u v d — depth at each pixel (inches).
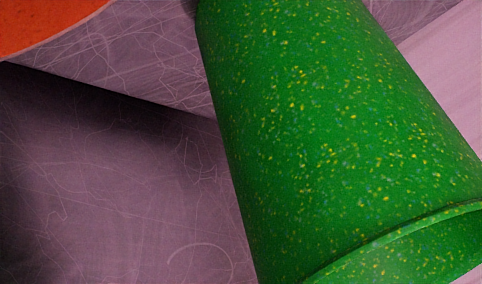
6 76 14.46
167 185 16.32
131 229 14.90
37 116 14.55
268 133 12.61
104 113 15.98
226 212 17.34
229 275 16.35
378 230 11.57
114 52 14.39
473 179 12.15
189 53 15.20
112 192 15.02
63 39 13.63
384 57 12.96
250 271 16.93
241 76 13.08
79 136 15.11
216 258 16.32
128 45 14.38
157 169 16.34
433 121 12.55
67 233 13.68
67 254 13.45
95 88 16.16
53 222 13.57
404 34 17.37
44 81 15.14
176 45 14.87
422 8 16.82
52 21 7.50
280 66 12.79
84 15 7.43
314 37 12.88
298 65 12.72
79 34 13.68
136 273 14.43
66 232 13.68
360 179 11.88
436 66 18.21
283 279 12.13
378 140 12.10
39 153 14.13
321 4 13.19
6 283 12.23
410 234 14.42
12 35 7.50
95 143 15.35
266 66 12.88
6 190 13.15
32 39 7.48
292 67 12.73
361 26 13.19
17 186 13.37
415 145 12.13
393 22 16.85
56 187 14.03
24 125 14.19
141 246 14.87
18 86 14.56
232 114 13.16
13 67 14.71
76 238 13.78
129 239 14.73
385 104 12.41
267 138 12.61
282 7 13.14
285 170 12.33
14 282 12.35
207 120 18.57
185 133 17.68
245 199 12.92
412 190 11.76
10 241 12.69
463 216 13.93
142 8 13.74
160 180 16.24
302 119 12.41
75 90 15.68
